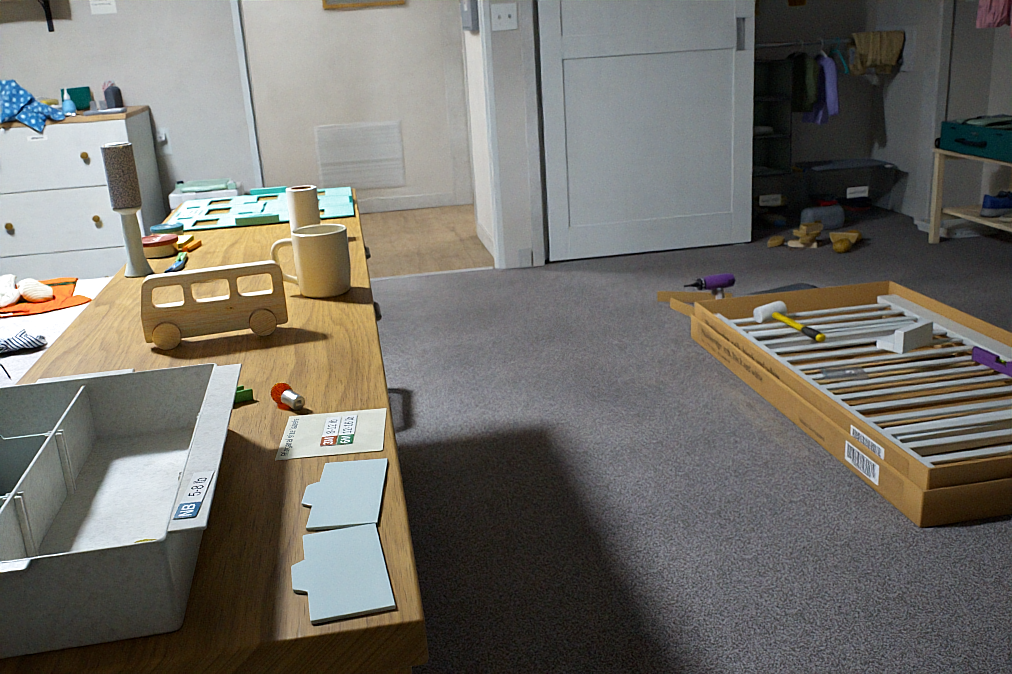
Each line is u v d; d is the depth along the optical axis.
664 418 2.803
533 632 1.851
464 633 1.861
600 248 4.722
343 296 1.429
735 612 1.874
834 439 2.484
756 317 3.332
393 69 6.123
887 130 5.403
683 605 1.907
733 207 4.779
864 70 5.176
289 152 6.161
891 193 5.433
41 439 0.817
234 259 1.720
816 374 2.811
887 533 2.120
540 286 4.302
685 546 2.119
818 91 5.093
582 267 4.590
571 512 2.297
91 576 0.609
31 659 0.613
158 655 0.609
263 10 5.892
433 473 2.545
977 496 2.133
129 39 4.080
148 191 3.977
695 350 3.356
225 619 0.643
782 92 5.047
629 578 2.011
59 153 3.681
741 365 3.048
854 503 2.257
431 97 6.214
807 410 2.620
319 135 6.158
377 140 6.224
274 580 0.686
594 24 4.414
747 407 2.844
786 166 5.095
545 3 4.343
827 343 3.065
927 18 4.928
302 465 0.869
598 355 3.366
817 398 2.587
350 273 1.449
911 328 2.938
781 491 2.335
